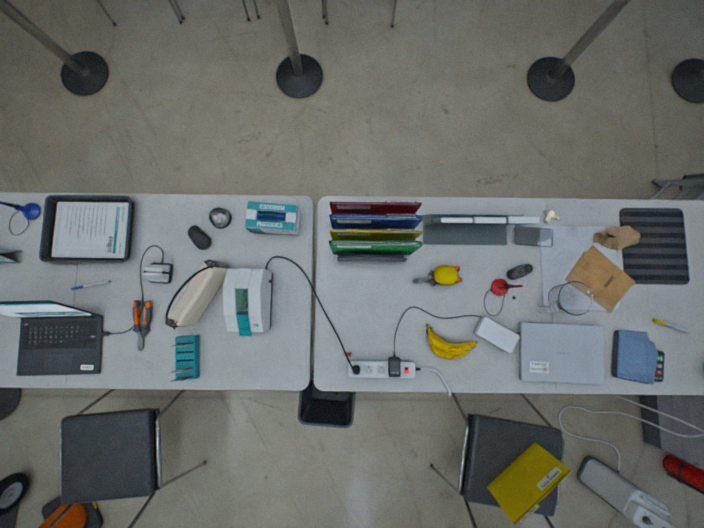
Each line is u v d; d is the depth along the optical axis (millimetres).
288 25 1631
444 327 1161
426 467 1812
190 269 1180
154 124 2015
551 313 1168
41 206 1203
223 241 1191
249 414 1839
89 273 1178
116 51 2064
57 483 1800
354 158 1995
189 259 1184
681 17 2096
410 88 2042
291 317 1163
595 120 2023
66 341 1140
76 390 1851
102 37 2074
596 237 1189
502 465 1378
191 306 1047
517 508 1183
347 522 1782
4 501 1677
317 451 1819
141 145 2001
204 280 1051
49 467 1808
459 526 1781
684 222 1202
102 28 2080
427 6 2100
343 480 1804
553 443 1388
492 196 1972
